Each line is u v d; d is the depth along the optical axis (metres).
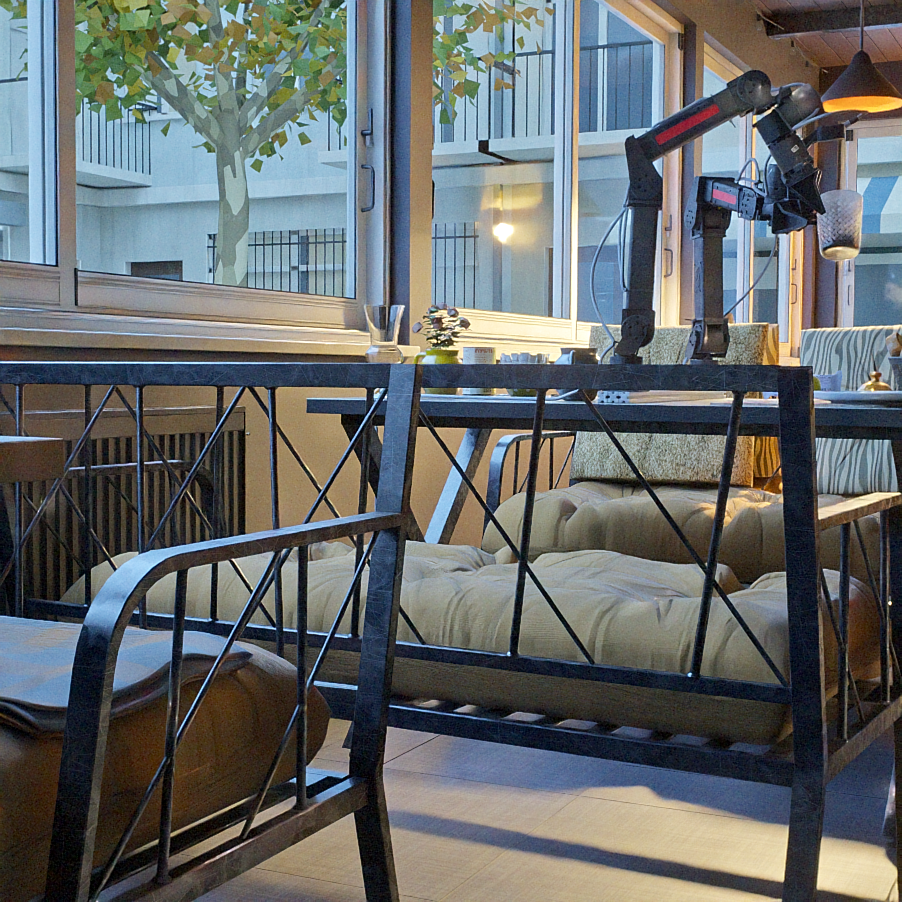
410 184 3.927
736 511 3.458
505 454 3.699
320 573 2.110
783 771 1.687
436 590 1.990
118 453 2.630
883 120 8.701
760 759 1.700
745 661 1.731
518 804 2.623
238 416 2.972
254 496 3.275
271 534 1.416
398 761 2.908
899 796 2.147
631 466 1.679
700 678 1.703
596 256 2.654
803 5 7.326
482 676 1.908
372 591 1.642
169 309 3.143
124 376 1.850
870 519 3.138
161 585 2.199
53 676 1.357
